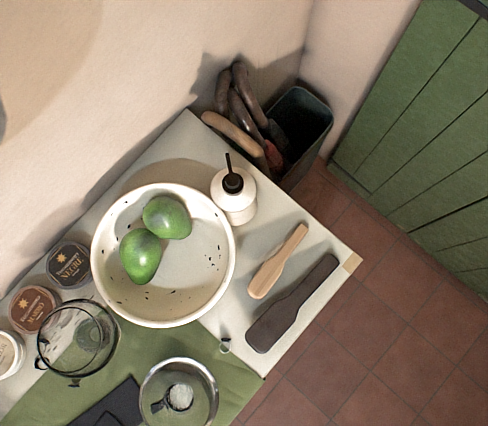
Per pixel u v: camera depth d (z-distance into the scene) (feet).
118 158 2.579
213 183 2.320
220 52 2.682
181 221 2.458
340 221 5.515
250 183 2.306
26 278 2.650
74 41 1.645
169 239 2.676
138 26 1.884
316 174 5.623
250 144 2.729
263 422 5.115
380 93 3.496
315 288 2.546
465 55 2.594
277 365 5.223
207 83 2.843
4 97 1.562
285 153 4.110
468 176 3.523
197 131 2.801
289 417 5.122
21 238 2.330
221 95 2.736
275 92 4.217
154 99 2.434
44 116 1.803
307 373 5.205
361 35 3.267
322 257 2.656
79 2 1.535
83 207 2.658
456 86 2.843
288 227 2.689
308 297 2.530
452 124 3.165
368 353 5.237
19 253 2.424
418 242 5.321
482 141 3.078
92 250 2.400
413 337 5.264
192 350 2.564
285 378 5.197
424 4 2.518
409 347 5.245
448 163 3.580
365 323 5.298
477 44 2.473
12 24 1.381
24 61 1.522
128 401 2.506
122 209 2.504
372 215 5.524
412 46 2.844
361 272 5.403
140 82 2.201
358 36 3.300
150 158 2.773
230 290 2.627
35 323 2.499
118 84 2.062
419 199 4.433
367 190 5.180
